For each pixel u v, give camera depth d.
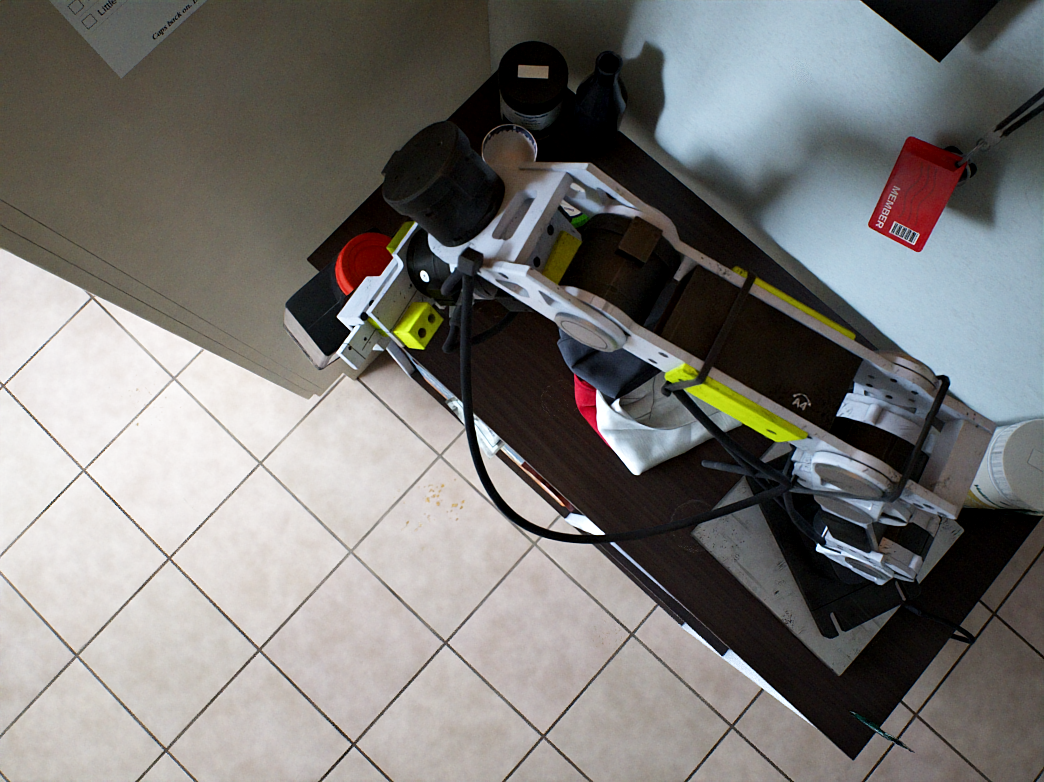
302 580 1.648
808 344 0.417
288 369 1.339
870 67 0.592
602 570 1.653
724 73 0.732
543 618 1.636
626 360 0.844
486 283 0.488
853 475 0.409
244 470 1.687
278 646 1.624
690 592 0.834
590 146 0.889
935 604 0.832
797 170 0.768
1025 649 1.626
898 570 0.652
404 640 1.628
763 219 0.891
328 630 1.630
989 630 1.632
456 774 1.583
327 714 1.602
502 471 1.688
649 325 0.861
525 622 1.634
